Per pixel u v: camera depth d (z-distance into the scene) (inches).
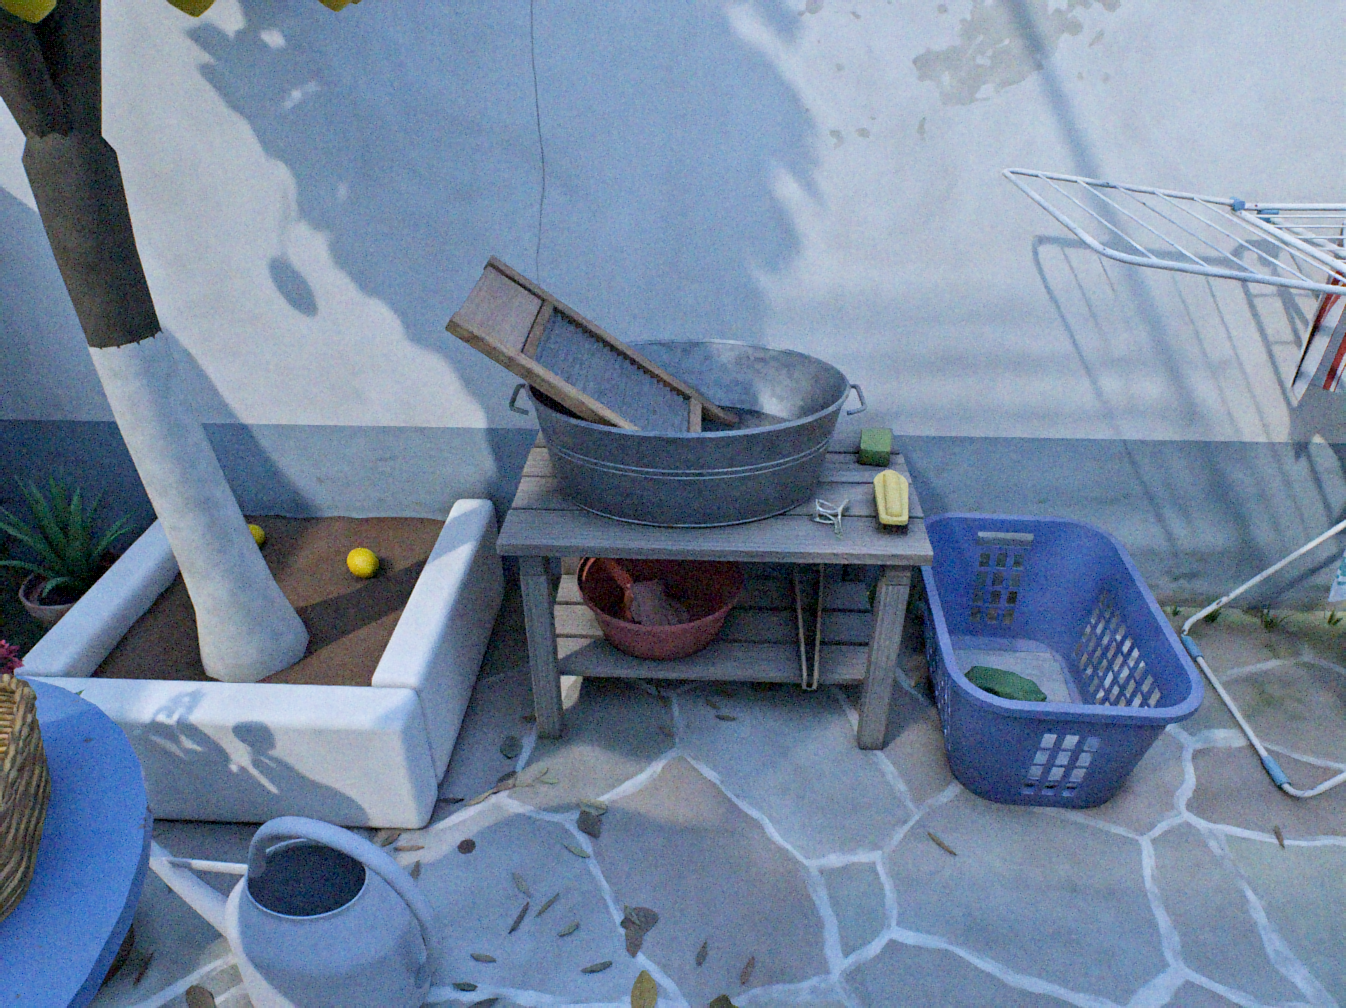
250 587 59.76
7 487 80.54
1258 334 67.41
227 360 72.92
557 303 63.29
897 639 61.28
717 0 57.87
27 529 70.23
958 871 58.24
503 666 74.79
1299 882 57.39
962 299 67.19
